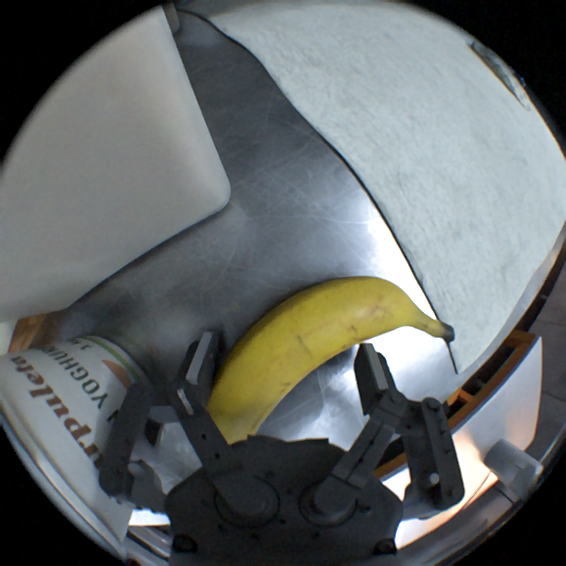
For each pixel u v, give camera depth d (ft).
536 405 1.366
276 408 0.527
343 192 0.507
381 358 0.442
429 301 0.534
